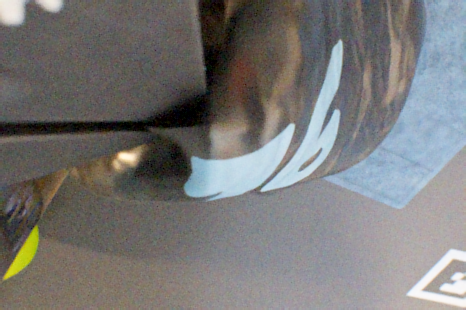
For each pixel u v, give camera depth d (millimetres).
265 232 311
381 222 302
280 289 358
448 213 296
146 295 366
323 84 87
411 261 332
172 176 75
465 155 262
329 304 373
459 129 244
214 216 300
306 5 68
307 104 77
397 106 175
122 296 367
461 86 226
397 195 279
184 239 317
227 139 59
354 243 318
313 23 71
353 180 271
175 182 75
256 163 69
